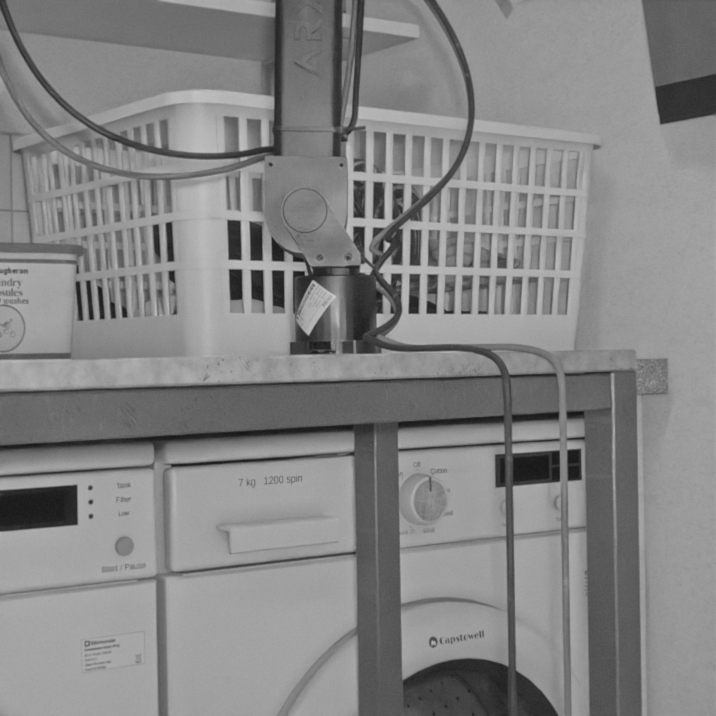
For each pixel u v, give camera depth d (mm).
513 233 1594
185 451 1321
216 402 824
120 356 1483
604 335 1743
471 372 958
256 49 1966
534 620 1572
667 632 1669
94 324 1520
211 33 1864
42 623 1241
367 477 1262
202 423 817
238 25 1822
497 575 1541
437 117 1506
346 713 1368
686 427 1640
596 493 1067
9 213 1825
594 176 1752
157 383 796
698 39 1531
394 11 2075
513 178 1589
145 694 1298
